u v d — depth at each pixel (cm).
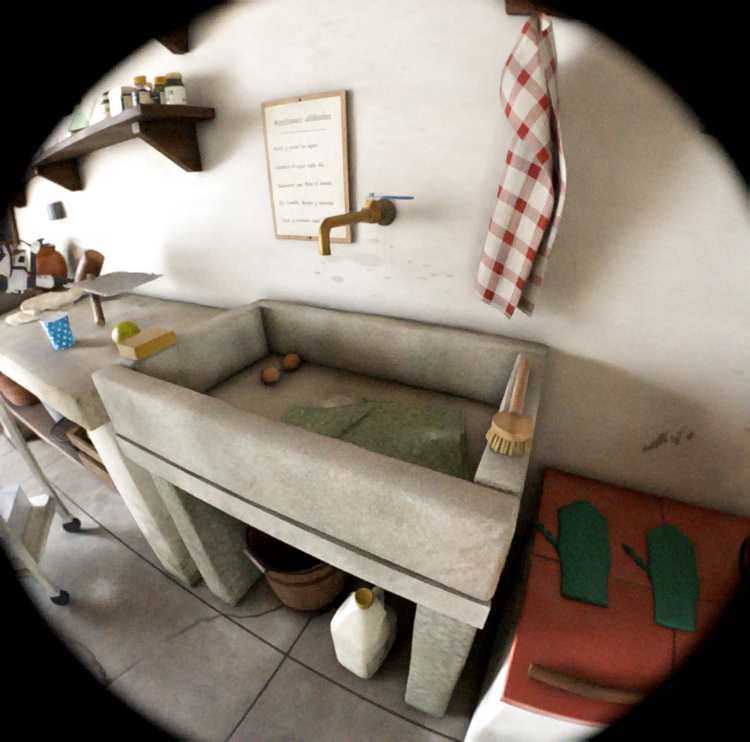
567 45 50.5
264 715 81.6
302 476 47.9
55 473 155.7
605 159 57.1
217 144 88.9
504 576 117.3
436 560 43.6
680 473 76.1
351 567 53.1
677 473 76.4
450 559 42.3
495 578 40.6
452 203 72.2
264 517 57.9
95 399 72.0
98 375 65.0
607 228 62.1
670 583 59.9
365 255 86.1
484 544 38.4
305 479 47.9
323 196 82.4
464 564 41.5
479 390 81.8
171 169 99.5
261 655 95.5
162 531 97.1
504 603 104.8
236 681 88.7
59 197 133.0
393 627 92.6
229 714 80.9
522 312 76.4
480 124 63.0
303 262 94.7
